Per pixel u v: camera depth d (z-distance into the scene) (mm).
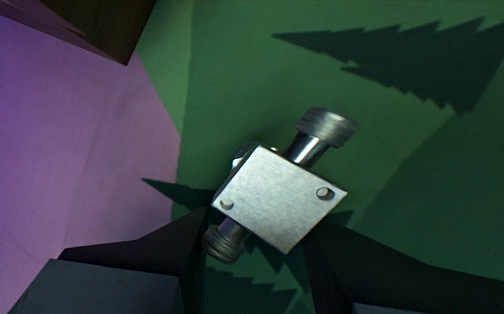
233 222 89
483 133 128
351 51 147
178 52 189
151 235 96
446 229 136
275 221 76
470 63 128
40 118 249
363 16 144
